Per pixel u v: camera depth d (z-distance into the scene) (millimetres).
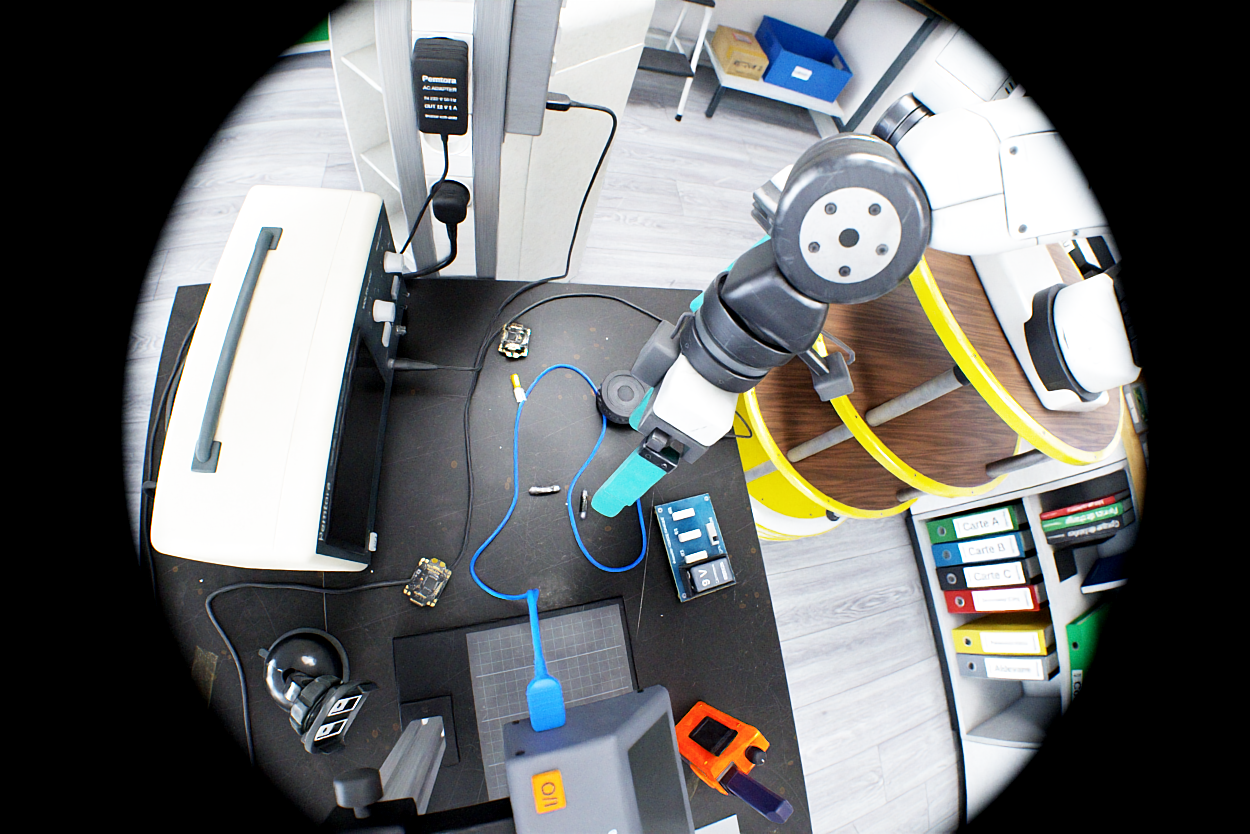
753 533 537
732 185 1866
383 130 1042
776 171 1995
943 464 760
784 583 1330
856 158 177
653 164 1770
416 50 274
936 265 569
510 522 462
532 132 389
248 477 265
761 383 990
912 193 177
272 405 284
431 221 463
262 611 369
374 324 379
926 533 1441
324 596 390
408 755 286
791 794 446
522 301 551
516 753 179
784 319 239
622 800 178
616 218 1614
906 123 362
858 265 203
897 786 1212
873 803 1175
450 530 443
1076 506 1000
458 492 457
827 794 1151
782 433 961
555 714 210
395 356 463
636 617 466
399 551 423
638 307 594
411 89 322
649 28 1966
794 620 1300
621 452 523
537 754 178
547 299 558
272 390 287
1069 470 987
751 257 260
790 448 954
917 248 190
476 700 388
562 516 479
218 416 266
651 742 212
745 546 528
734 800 429
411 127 354
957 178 170
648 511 508
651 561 491
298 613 378
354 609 394
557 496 485
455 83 297
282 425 282
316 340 306
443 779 358
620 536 490
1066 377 497
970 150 161
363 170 1088
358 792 169
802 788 452
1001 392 525
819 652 1289
